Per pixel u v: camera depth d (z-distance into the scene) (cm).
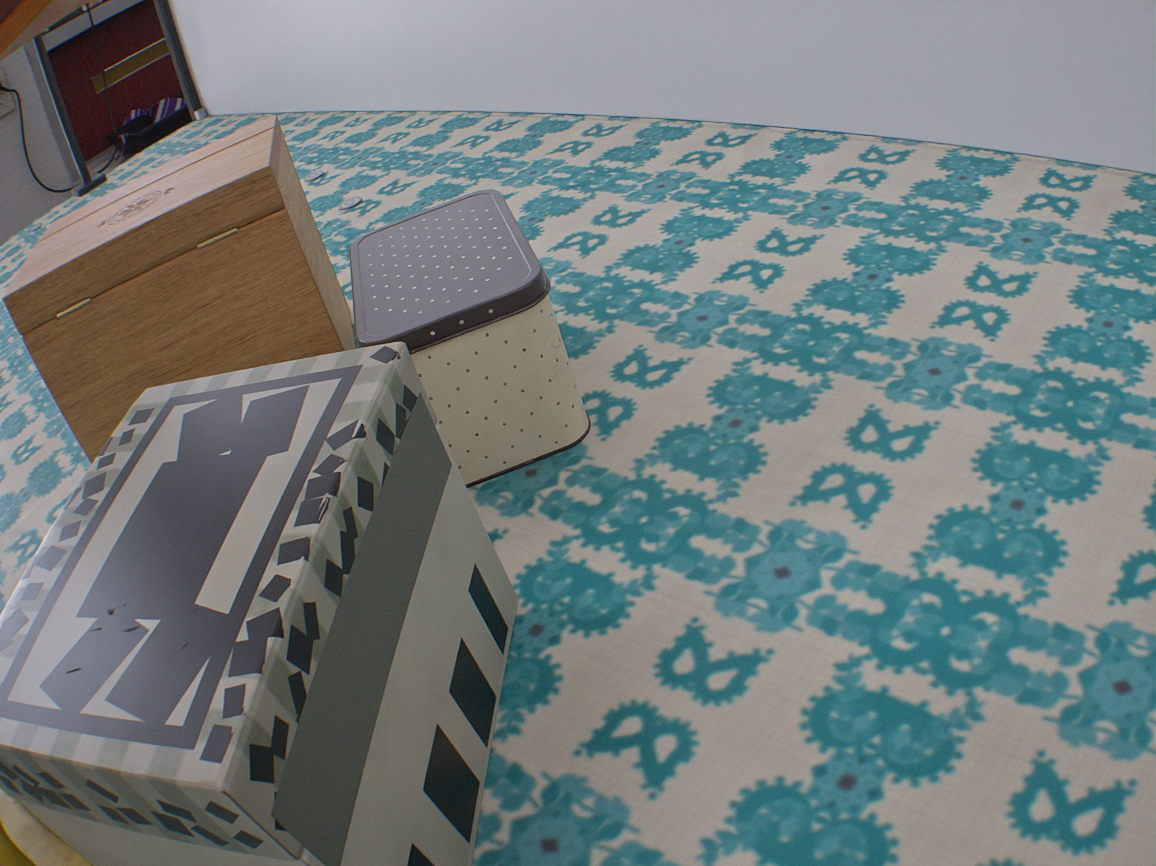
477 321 39.5
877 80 66.4
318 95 115.0
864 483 38.6
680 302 53.9
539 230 66.3
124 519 24.0
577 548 38.6
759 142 72.4
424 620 27.4
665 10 74.2
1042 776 25.4
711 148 73.2
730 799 27.3
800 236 57.9
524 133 86.3
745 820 26.6
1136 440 37.0
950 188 59.8
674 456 42.5
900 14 62.0
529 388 42.1
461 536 31.8
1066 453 37.4
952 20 59.8
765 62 71.5
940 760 26.9
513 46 87.4
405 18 94.9
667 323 52.2
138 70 202.3
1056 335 44.3
